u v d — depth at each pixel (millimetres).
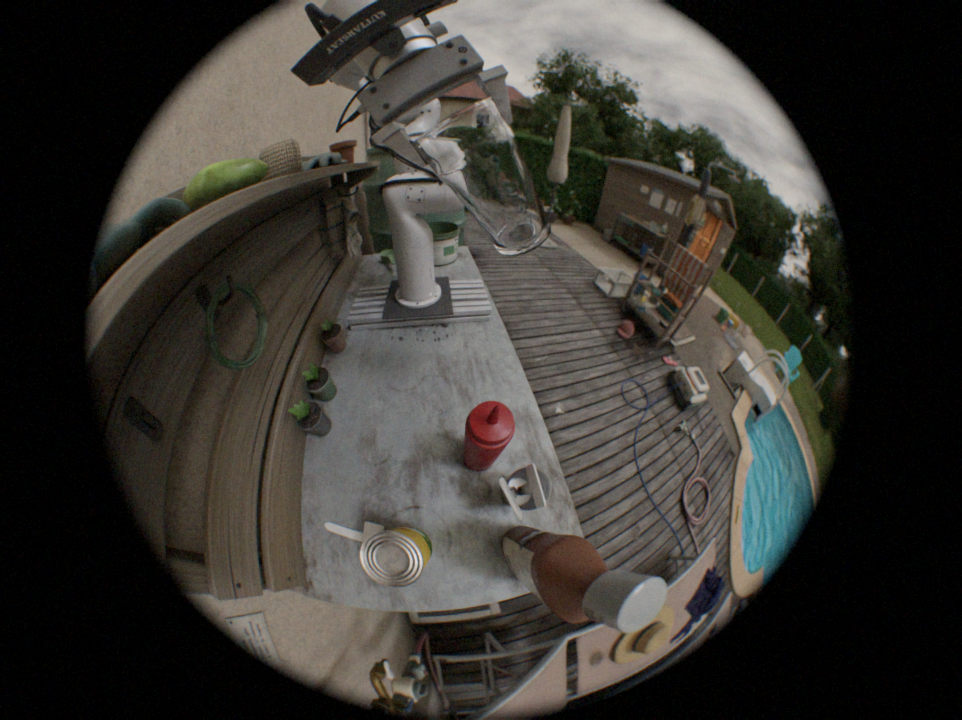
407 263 456
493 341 529
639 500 812
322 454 303
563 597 70
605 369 1550
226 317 162
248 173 95
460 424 377
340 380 421
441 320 555
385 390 416
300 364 350
